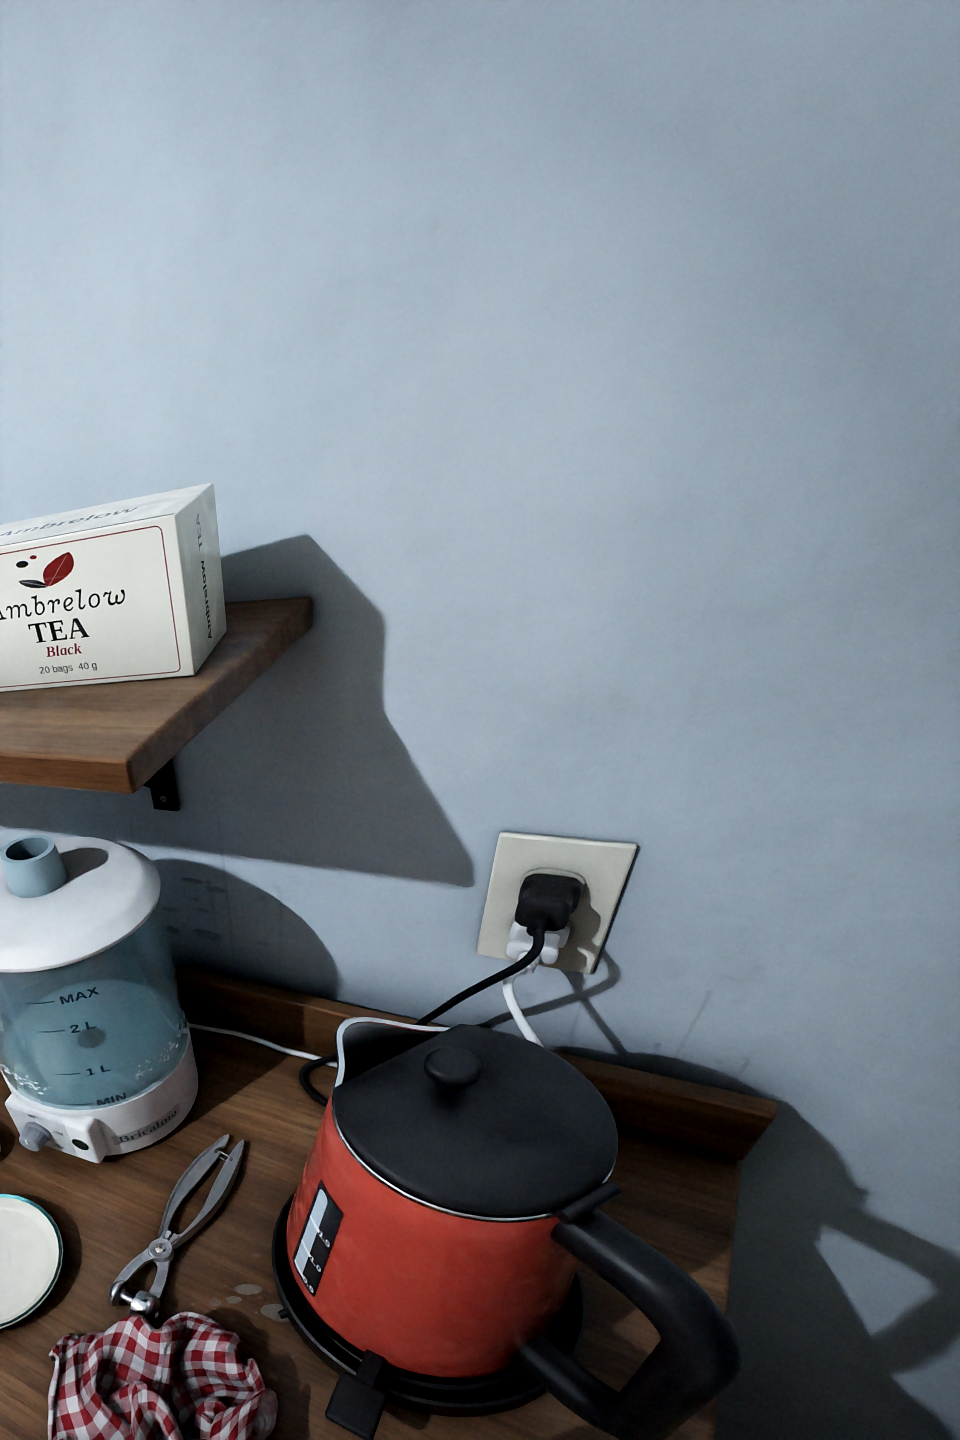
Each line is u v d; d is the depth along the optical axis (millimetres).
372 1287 396
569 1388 382
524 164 285
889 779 354
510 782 450
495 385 332
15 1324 541
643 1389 324
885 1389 638
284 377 370
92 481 458
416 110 290
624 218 281
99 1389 486
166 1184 602
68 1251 576
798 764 369
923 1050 431
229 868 622
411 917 558
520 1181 320
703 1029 495
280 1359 483
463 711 436
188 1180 591
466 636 408
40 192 371
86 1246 576
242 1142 609
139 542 340
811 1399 699
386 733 470
